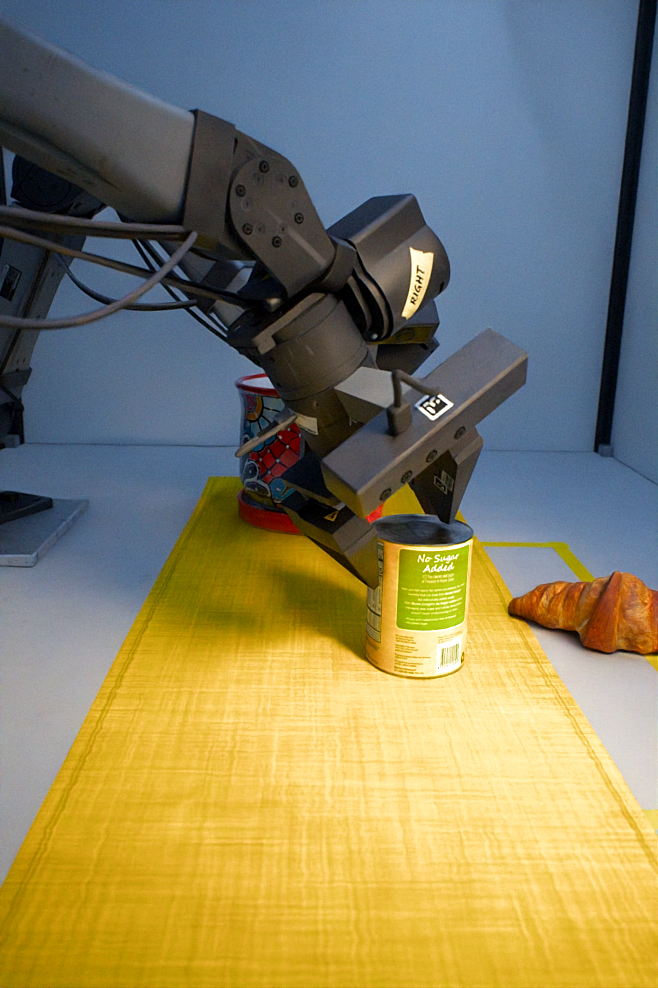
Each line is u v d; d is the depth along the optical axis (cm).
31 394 135.5
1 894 38.9
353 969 35.2
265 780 48.0
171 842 42.7
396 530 60.7
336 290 48.6
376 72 124.2
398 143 126.7
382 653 60.8
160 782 47.6
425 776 48.7
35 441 137.5
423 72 124.3
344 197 128.6
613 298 131.2
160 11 121.6
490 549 89.2
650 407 121.1
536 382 136.3
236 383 93.6
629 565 85.2
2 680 59.2
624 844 43.2
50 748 51.0
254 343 47.1
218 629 67.9
